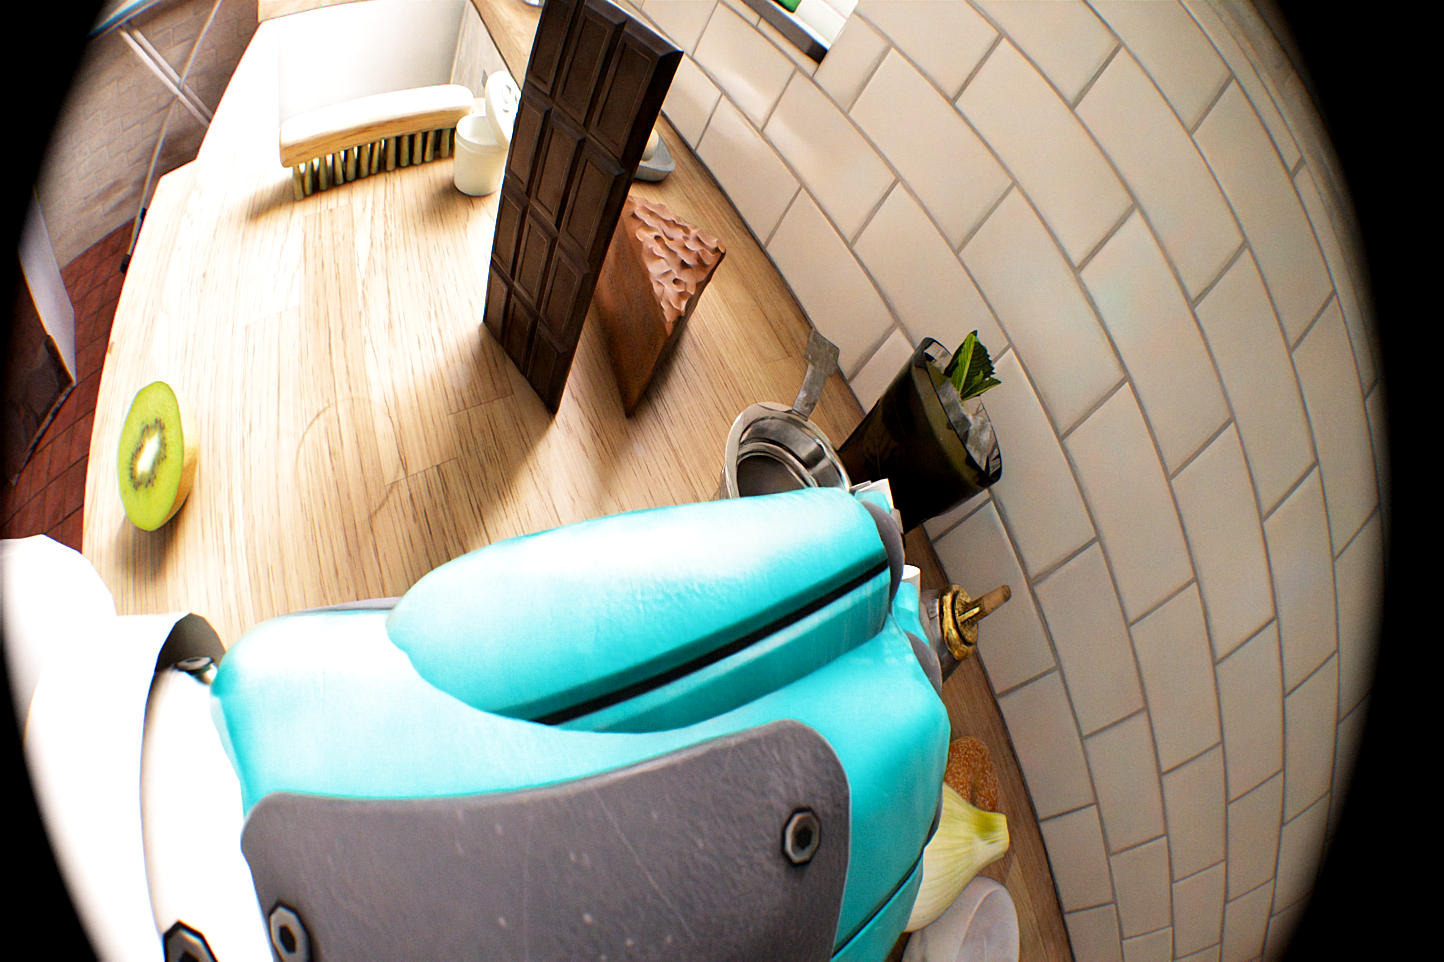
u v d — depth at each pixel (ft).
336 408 0.582
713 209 1.445
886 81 0.968
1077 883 0.878
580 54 0.422
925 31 0.824
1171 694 0.638
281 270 0.588
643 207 0.830
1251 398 0.385
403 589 0.550
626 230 0.805
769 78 1.245
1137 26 0.363
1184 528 0.603
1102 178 0.609
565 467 0.772
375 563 0.540
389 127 0.737
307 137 0.576
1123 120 0.506
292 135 0.549
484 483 0.683
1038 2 0.553
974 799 0.866
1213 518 0.521
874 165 1.090
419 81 2.036
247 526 0.430
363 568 0.526
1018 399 0.948
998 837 0.544
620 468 0.828
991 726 1.086
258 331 0.526
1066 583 0.913
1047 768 0.995
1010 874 0.881
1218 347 0.451
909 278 1.113
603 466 0.811
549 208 0.566
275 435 0.501
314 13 1.161
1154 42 0.343
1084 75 0.545
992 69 0.731
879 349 1.251
